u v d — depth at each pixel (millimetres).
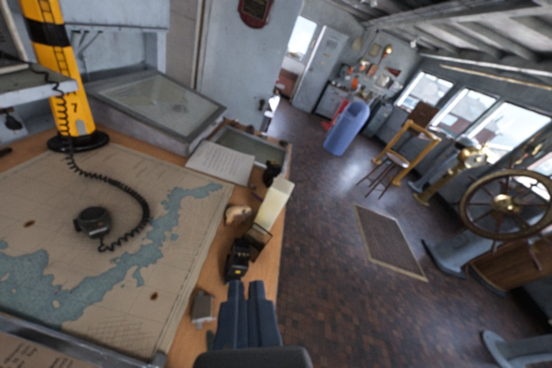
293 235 2101
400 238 2717
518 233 1852
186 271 541
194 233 631
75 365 357
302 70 5542
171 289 498
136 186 687
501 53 2837
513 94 3465
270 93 2064
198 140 949
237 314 106
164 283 502
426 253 2665
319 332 1482
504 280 2452
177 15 1870
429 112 3939
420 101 4083
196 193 755
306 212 2450
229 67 1977
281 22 1700
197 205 716
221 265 589
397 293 2000
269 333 95
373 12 3495
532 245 2250
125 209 612
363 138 5745
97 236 517
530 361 1713
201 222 669
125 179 693
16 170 587
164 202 678
